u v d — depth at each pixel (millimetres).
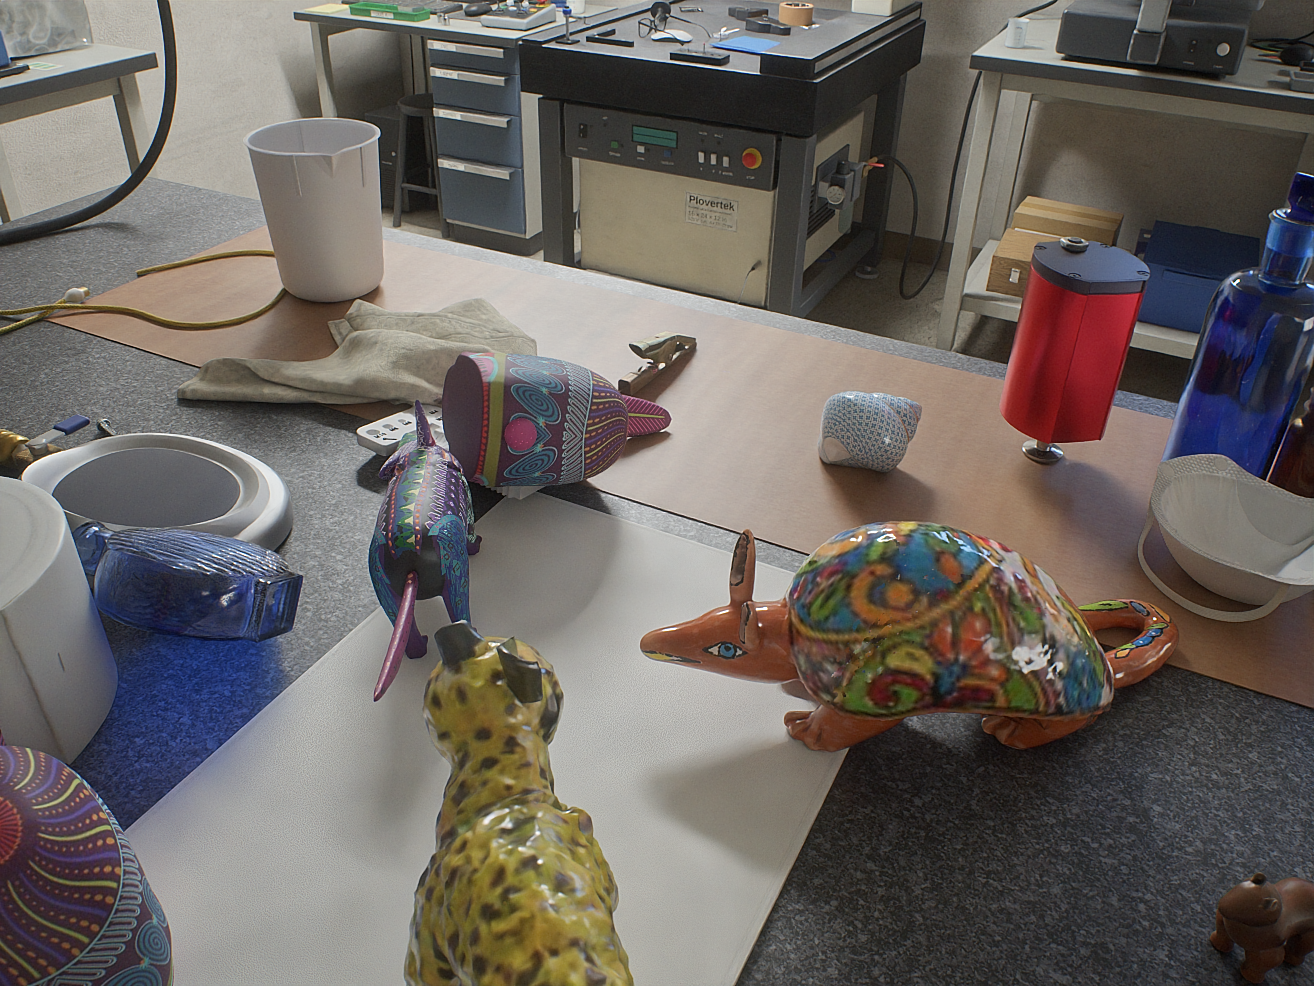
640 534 708
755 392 884
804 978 449
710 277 2999
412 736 553
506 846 334
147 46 3262
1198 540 704
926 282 3403
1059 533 725
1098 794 536
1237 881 493
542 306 1020
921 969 453
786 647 537
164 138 1203
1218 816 525
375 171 977
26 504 545
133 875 401
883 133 3361
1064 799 533
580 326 984
